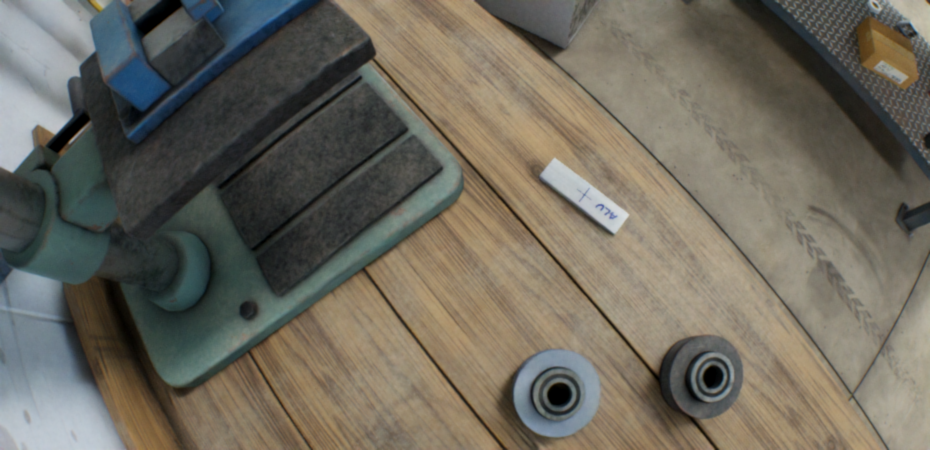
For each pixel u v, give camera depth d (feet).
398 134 1.656
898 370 3.546
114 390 1.316
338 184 1.634
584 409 1.309
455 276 1.600
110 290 1.691
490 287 1.575
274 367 1.544
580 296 1.532
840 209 4.300
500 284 1.575
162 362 1.466
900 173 4.324
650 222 1.591
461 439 1.408
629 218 1.604
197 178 0.845
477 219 1.662
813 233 4.259
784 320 1.405
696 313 1.462
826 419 1.248
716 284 1.486
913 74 3.435
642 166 1.665
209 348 1.472
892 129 3.682
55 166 0.928
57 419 1.124
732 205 4.488
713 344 1.324
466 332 1.531
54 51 2.713
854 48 3.933
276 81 0.876
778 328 1.399
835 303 3.961
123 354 1.504
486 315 1.544
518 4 5.070
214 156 0.839
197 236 1.623
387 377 1.501
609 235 1.591
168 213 0.854
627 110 4.985
